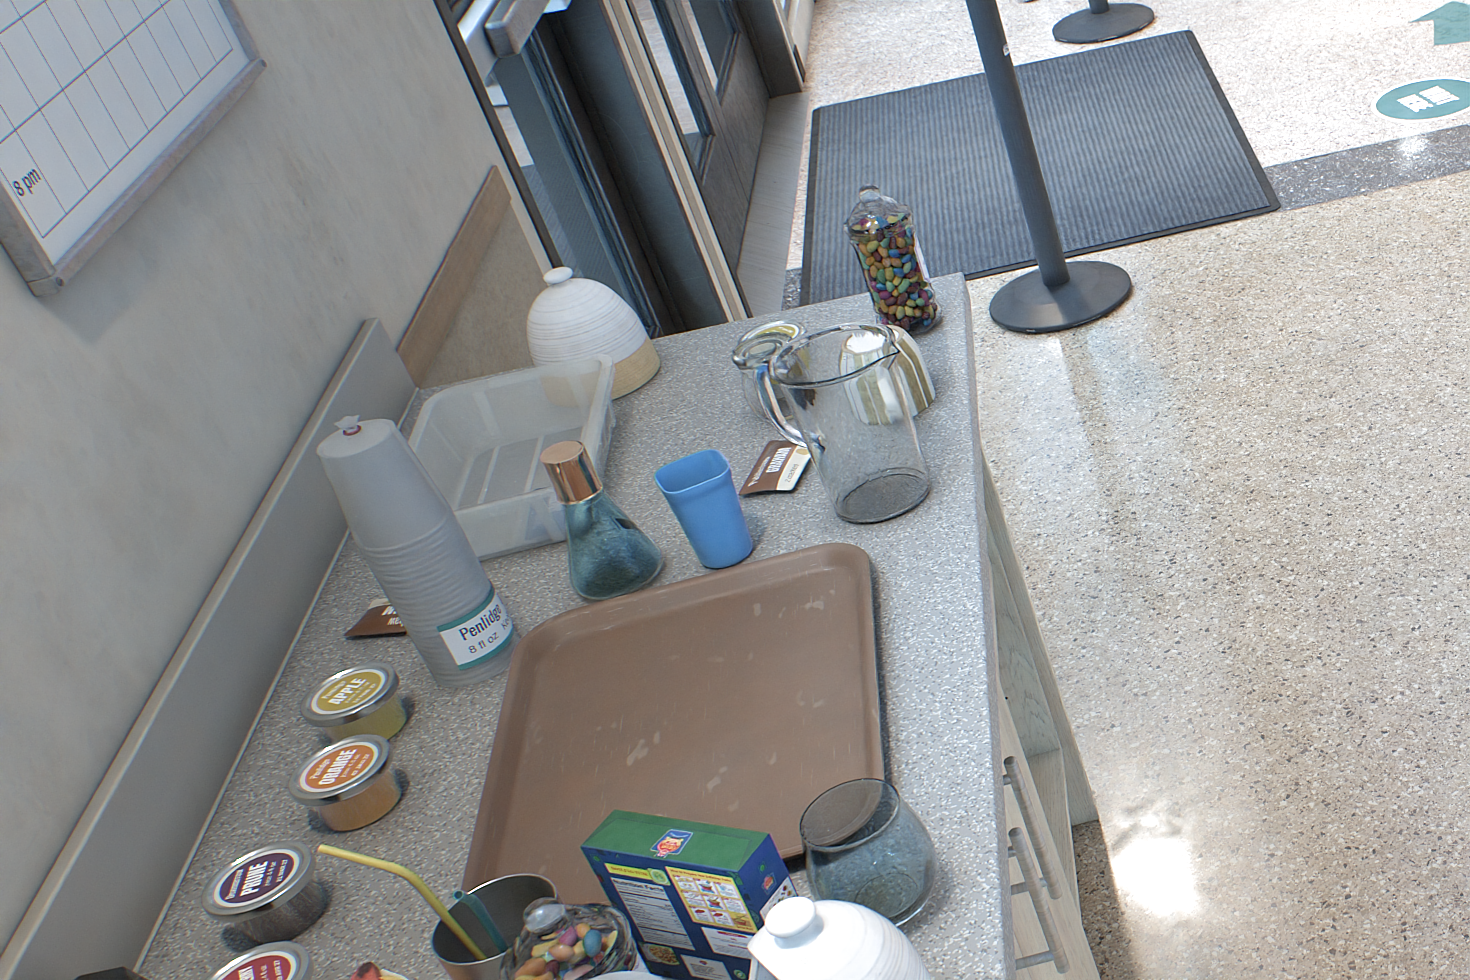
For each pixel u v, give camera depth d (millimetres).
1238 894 2532
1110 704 2922
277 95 1984
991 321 4146
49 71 1536
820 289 4397
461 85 2580
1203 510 3367
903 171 4978
